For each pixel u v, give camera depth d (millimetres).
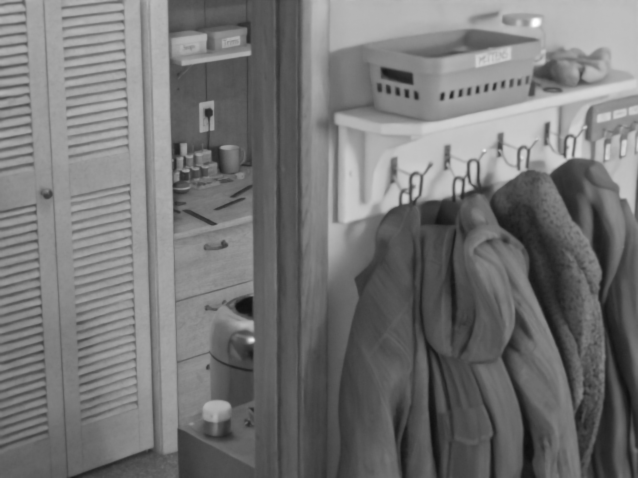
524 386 2615
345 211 2582
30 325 4525
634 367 2894
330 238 2601
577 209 2822
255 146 2581
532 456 2685
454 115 2489
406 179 2671
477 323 2581
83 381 4713
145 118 4639
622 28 3048
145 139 4662
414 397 2601
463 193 2735
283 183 2544
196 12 5447
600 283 2878
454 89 2467
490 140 2807
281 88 2497
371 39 2560
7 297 4454
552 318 2753
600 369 2776
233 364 3881
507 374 2597
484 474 2600
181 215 5066
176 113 5489
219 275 5058
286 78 2482
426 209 2758
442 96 2482
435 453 2651
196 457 3116
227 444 3067
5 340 4475
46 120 4394
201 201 5235
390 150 2548
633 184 3202
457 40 2690
